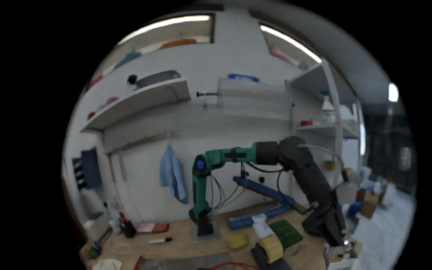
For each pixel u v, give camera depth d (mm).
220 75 454
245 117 584
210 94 388
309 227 123
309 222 123
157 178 501
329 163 850
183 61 338
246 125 599
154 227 465
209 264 307
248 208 705
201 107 488
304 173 168
